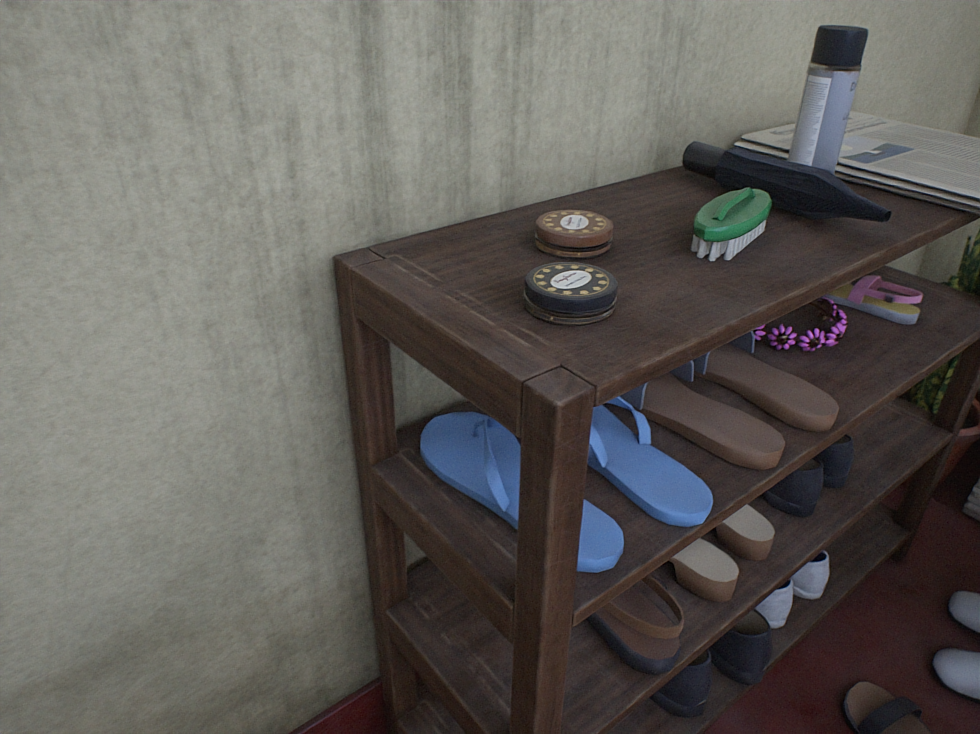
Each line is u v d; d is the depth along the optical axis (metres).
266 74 0.561
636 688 0.769
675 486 0.697
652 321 0.546
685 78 0.871
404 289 0.589
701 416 0.787
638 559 0.634
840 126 0.792
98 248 0.537
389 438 0.740
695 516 0.664
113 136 0.512
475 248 0.665
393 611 0.852
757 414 0.826
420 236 0.689
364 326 0.661
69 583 0.636
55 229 0.514
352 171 0.643
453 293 0.583
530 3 0.687
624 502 0.697
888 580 1.291
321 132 0.610
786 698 1.089
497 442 0.757
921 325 1.020
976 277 1.345
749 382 0.848
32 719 0.669
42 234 0.510
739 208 0.669
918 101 1.292
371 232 0.682
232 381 0.655
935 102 1.339
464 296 0.579
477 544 0.647
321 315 0.686
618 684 0.773
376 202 0.672
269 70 0.561
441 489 0.710
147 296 0.575
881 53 1.139
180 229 0.569
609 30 0.763
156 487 0.651
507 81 0.708
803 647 1.168
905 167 0.837
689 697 0.952
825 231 0.716
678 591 0.884
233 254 0.606
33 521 0.592
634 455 0.735
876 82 1.167
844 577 1.192
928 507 1.457
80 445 0.591
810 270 0.633
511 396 0.487
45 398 0.558
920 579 1.294
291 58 0.568
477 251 0.659
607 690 0.767
